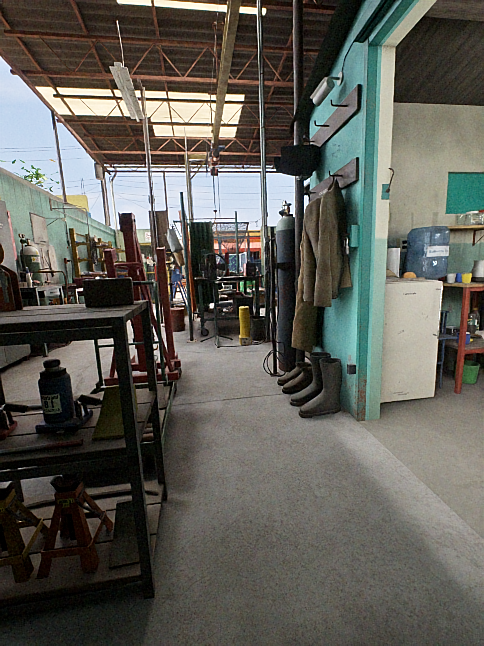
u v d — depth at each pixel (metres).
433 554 0.993
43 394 0.888
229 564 0.988
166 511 1.217
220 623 0.824
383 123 1.575
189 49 5.020
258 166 10.206
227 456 1.558
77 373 2.980
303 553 1.015
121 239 9.397
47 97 6.051
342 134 1.806
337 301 2.016
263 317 4.175
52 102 6.225
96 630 0.820
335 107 1.870
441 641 0.765
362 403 1.833
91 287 0.965
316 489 1.303
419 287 1.893
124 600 0.892
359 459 1.491
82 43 4.797
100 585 0.869
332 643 0.770
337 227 1.793
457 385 2.162
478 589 0.882
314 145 2.061
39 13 4.239
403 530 1.086
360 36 1.528
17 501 0.940
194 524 1.149
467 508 1.171
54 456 0.786
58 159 5.558
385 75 1.536
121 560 0.915
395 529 1.092
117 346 0.757
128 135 7.557
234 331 4.674
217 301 5.768
